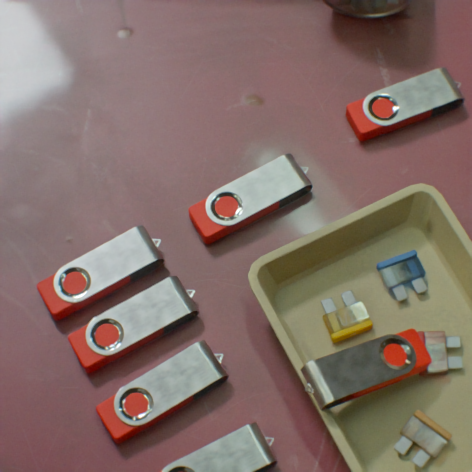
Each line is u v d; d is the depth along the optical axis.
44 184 0.518
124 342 0.474
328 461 0.460
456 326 0.480
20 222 0.510
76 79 0.541
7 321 0.490
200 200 0.512
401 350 0.458
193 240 0.504
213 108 0.532
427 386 0.469
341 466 0.459
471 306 0.482
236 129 0.527
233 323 0.487
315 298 0.487
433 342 0.473
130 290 0.495
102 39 0.550
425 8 0.553
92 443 0.466
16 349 0.485
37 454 0.465
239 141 0.524
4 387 0.478
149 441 0.466
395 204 0.484
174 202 0.512
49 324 0.489
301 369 0.445
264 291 0.477
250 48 0.545
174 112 0.531
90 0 0.561
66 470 0.462
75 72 0.543
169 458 0.463
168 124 0.529
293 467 0.460
